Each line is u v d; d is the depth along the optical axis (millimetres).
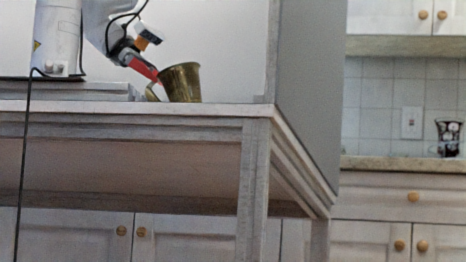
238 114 2313
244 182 2301
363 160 3683
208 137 2333
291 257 3722
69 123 2423
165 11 3725
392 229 3662
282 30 2327
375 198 3689
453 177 3641
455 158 3669
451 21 4002
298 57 2563
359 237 3682
